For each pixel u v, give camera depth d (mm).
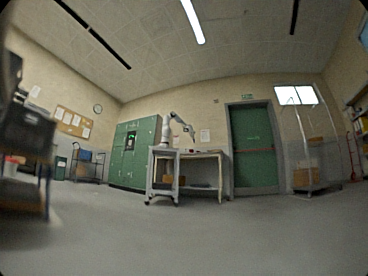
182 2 1254
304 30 1120
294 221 622
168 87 3579
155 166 2335
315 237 318
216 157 2385
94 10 1085
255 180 2265
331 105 1663
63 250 242
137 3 1196
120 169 2763
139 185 2431
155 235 653
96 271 223
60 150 2159
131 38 1914
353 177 1005
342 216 332
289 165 1828
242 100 2649
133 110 3963
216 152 1957
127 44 2044
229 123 2605
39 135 442
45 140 483
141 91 3733
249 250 434
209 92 3043
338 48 895
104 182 3370
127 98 4066
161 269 330
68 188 1426
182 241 599
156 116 2789
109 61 2418
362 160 853
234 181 2427
